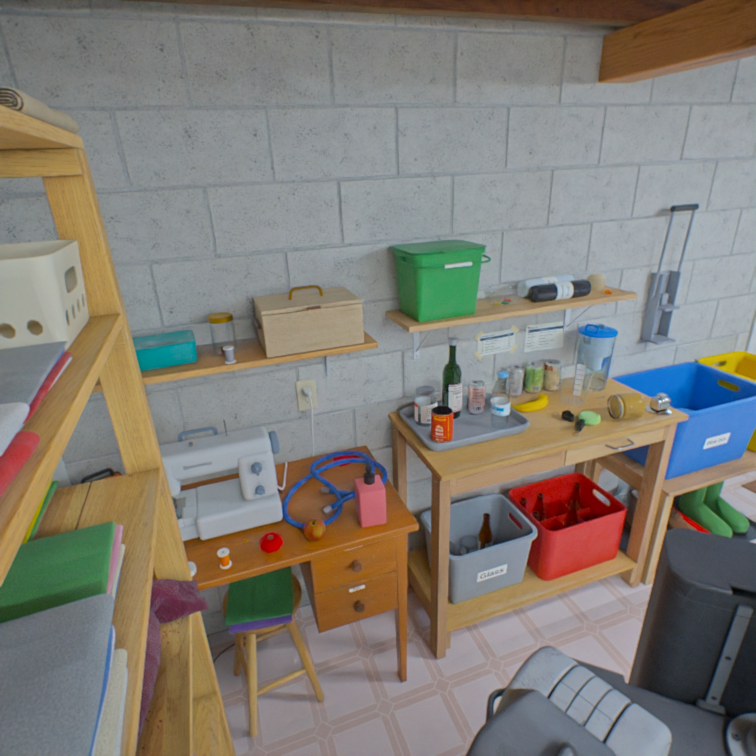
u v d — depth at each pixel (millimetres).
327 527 1449
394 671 1807
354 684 1768
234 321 1557
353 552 1448
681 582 475
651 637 527
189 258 1452
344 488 1624
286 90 1373
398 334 1769
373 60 1418
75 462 1557
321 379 1734
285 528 1453
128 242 1379
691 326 2259
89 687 411
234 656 1771
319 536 1375
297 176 1464
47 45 1172
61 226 770
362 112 1459
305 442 1807
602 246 1926
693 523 2373
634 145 1808
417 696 1718
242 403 1669
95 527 694
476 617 1845
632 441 1716
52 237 1316
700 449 1971
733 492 2678
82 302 790
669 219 1931
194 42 1265
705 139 1902
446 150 1584
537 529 1948
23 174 716
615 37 1572
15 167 710
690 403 2319
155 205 1368
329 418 1803
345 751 1565
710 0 1282
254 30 1298
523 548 1884
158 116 1295
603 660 1812
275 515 1454
